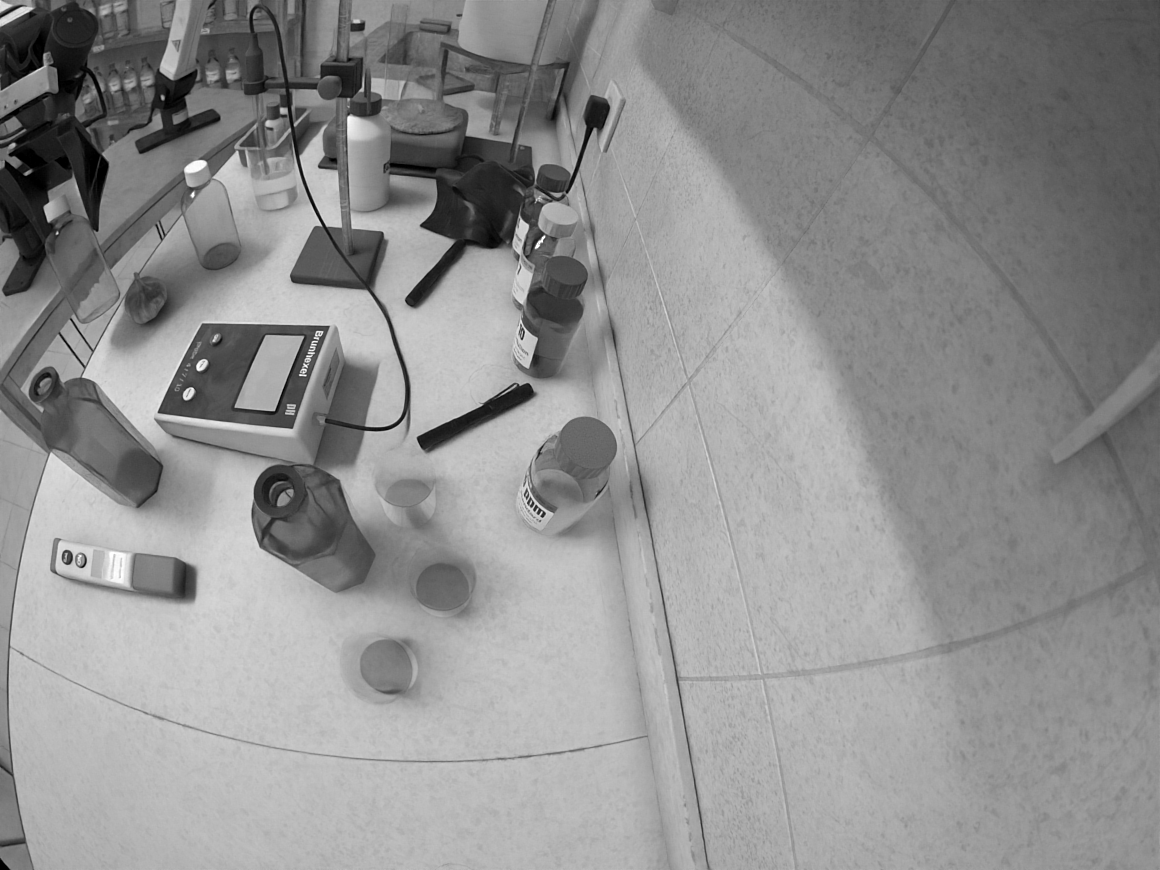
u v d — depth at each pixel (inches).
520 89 39.79
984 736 3.06
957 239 5.11
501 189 23.15
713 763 8.40
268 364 12.63
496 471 15.51
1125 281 2.66
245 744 6.86
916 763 3.82
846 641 6.05
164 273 15.04
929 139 5.44
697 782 8.73
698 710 9.62
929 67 5.19
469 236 22.12
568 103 34.23
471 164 27.25
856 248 7.11
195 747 5.96
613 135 21.50
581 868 7.40
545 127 35.02
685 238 13.51
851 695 5.55
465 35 27.19
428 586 12.22
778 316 9.17
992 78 4.11
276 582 10.43
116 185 18.02
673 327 13.86
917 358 5.79
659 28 16.49
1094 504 2.82
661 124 15.81
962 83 4.65
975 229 4.80
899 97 5.91
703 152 12.67
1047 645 2.83
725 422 10.73
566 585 13.64
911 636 4.89
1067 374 3.45
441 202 23.28
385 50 39.34
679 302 13.61
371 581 11.67
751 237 10.26
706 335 11.96
